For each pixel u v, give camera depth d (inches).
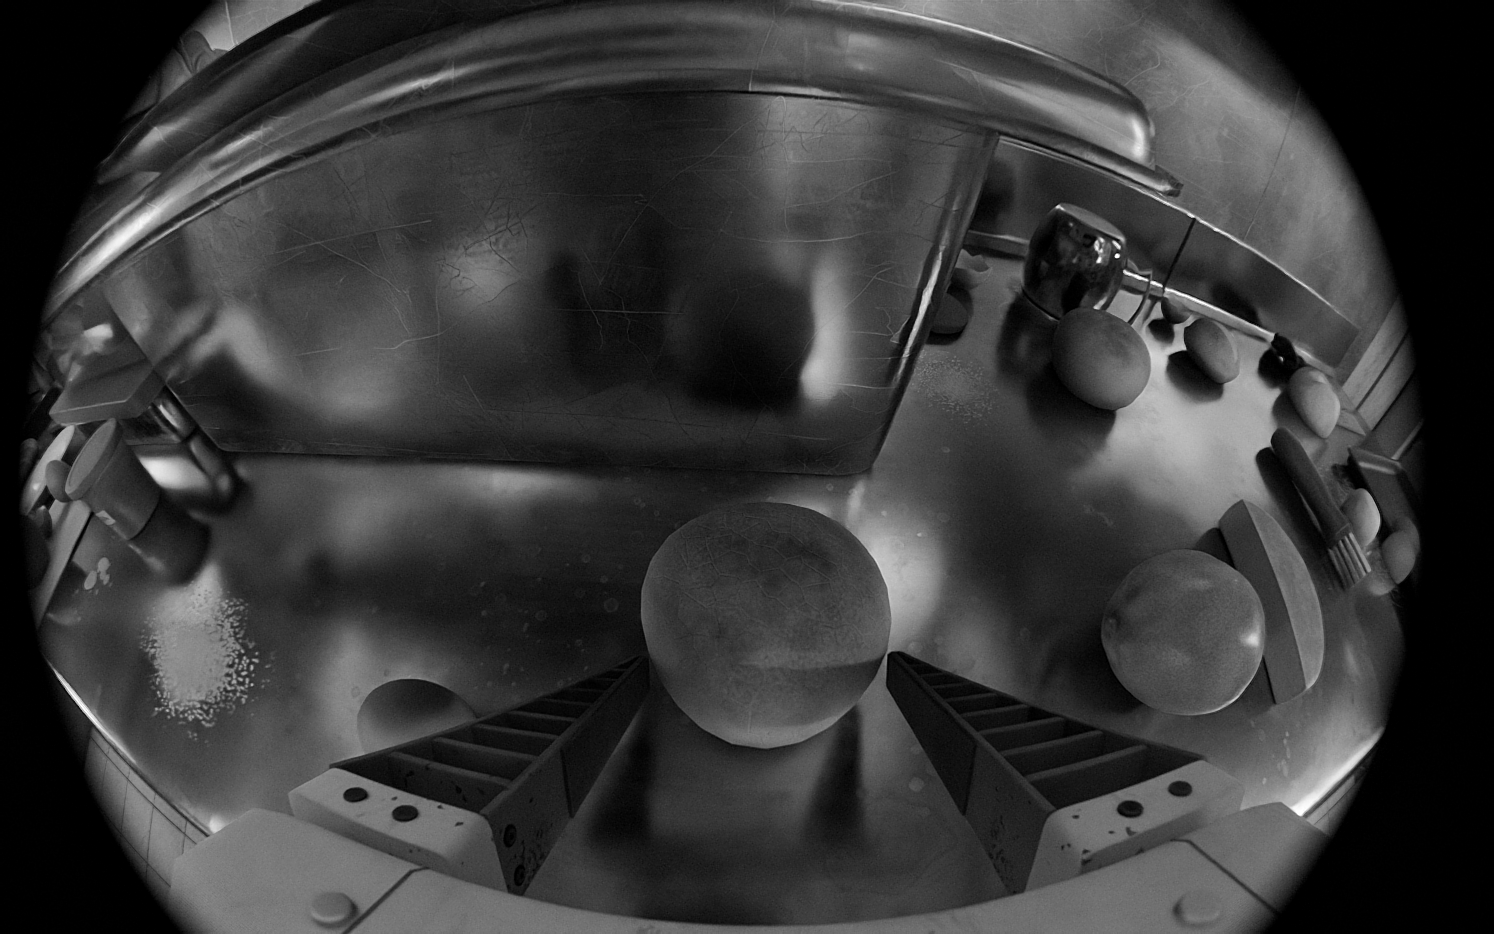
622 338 7.21
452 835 2.11
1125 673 6.11
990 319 14.20
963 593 8.30
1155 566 6.27
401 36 2.90
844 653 5.61
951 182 4.89
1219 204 13.80
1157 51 9.52
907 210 5.28
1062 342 11.56
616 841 5.75
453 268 6.10
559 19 2.56
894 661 5.97
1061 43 11.00
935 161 4.69
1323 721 5.17
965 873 5.30
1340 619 6.79
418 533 8.83
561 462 9.89
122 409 7.30
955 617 8.01
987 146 4.53
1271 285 15.18
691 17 2.58
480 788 2.84
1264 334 17.57
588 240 5.86
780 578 5.97
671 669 5.84
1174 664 5.27
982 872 5.27
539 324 7.00
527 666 7.36
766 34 2.66
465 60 2.68
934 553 8.83
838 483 9.83
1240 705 6.16
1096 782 2.48
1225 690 4.77
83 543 7.43
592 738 4.22
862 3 2.53
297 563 8.17
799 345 7.19
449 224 5.52
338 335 6.96
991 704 4.24
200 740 5.33
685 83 2.76
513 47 2.66
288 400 8.29
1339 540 7.73
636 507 9.37
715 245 5.91
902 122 4.36
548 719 4.16
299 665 6.83
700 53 2.77
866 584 6.19
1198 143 11.97
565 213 5.52
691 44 2.72
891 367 7.44
